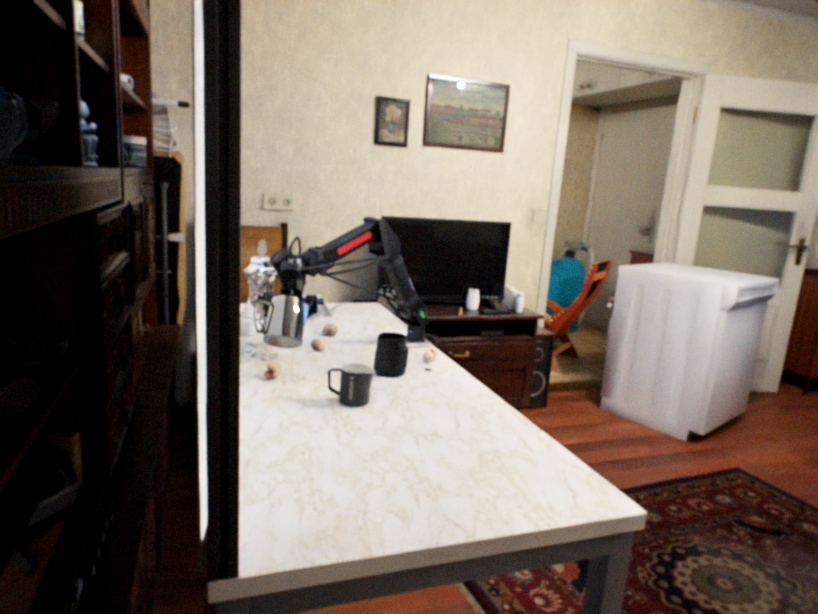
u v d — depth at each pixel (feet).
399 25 9.383
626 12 10.669
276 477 3.326
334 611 5.521
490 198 10.614
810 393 13.169
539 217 11.004
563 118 10.686
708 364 9.635
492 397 4.850
